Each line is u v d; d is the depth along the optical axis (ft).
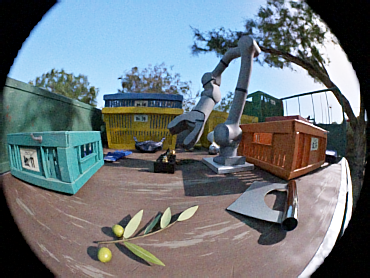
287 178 0.650
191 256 0.227
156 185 0.760
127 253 0.205
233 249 0.233
